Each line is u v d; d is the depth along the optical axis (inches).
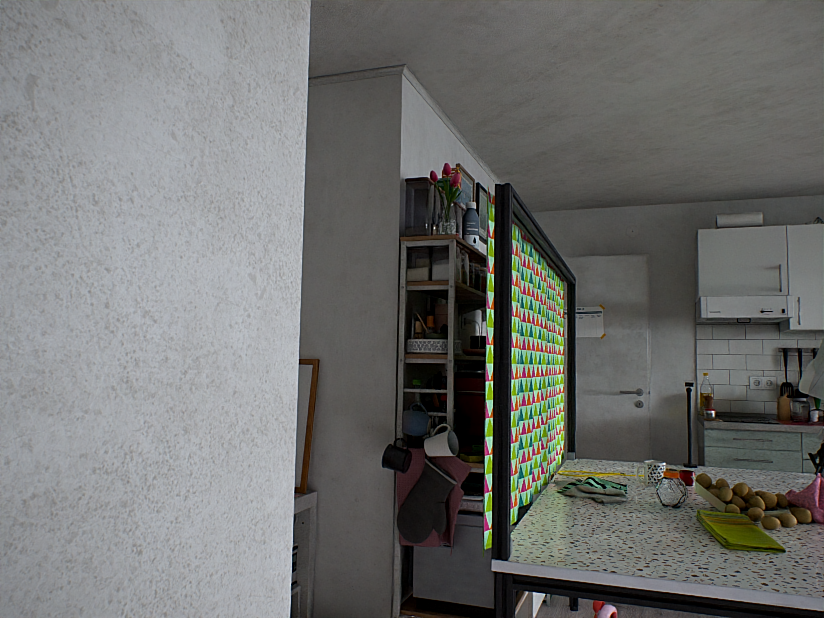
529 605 106.85
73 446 11.65
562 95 109.23
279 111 18.29
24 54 10.82
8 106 10.54
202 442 15.00
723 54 93.89
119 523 12.64
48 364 11.18
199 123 15.02
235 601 16.12
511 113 117.49
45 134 11.18
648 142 131.31
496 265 66.04
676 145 132.77
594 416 177.19
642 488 102.29
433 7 82.93
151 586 13.43
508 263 65.67
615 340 177.04
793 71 98.82
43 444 11.08
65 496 11.48
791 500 84.06
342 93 102.98
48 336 11.19
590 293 180.30
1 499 10.35
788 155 137.65
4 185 10.46
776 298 153.13
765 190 164.97
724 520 79.66
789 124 120.23
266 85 17.68
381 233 98.67
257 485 17.07
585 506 88.43
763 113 115.29
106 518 12.34
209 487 15.22
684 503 91.60
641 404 173.20
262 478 17.30
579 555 65.56
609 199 176.82
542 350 104.71
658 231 181.09
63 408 11.46
